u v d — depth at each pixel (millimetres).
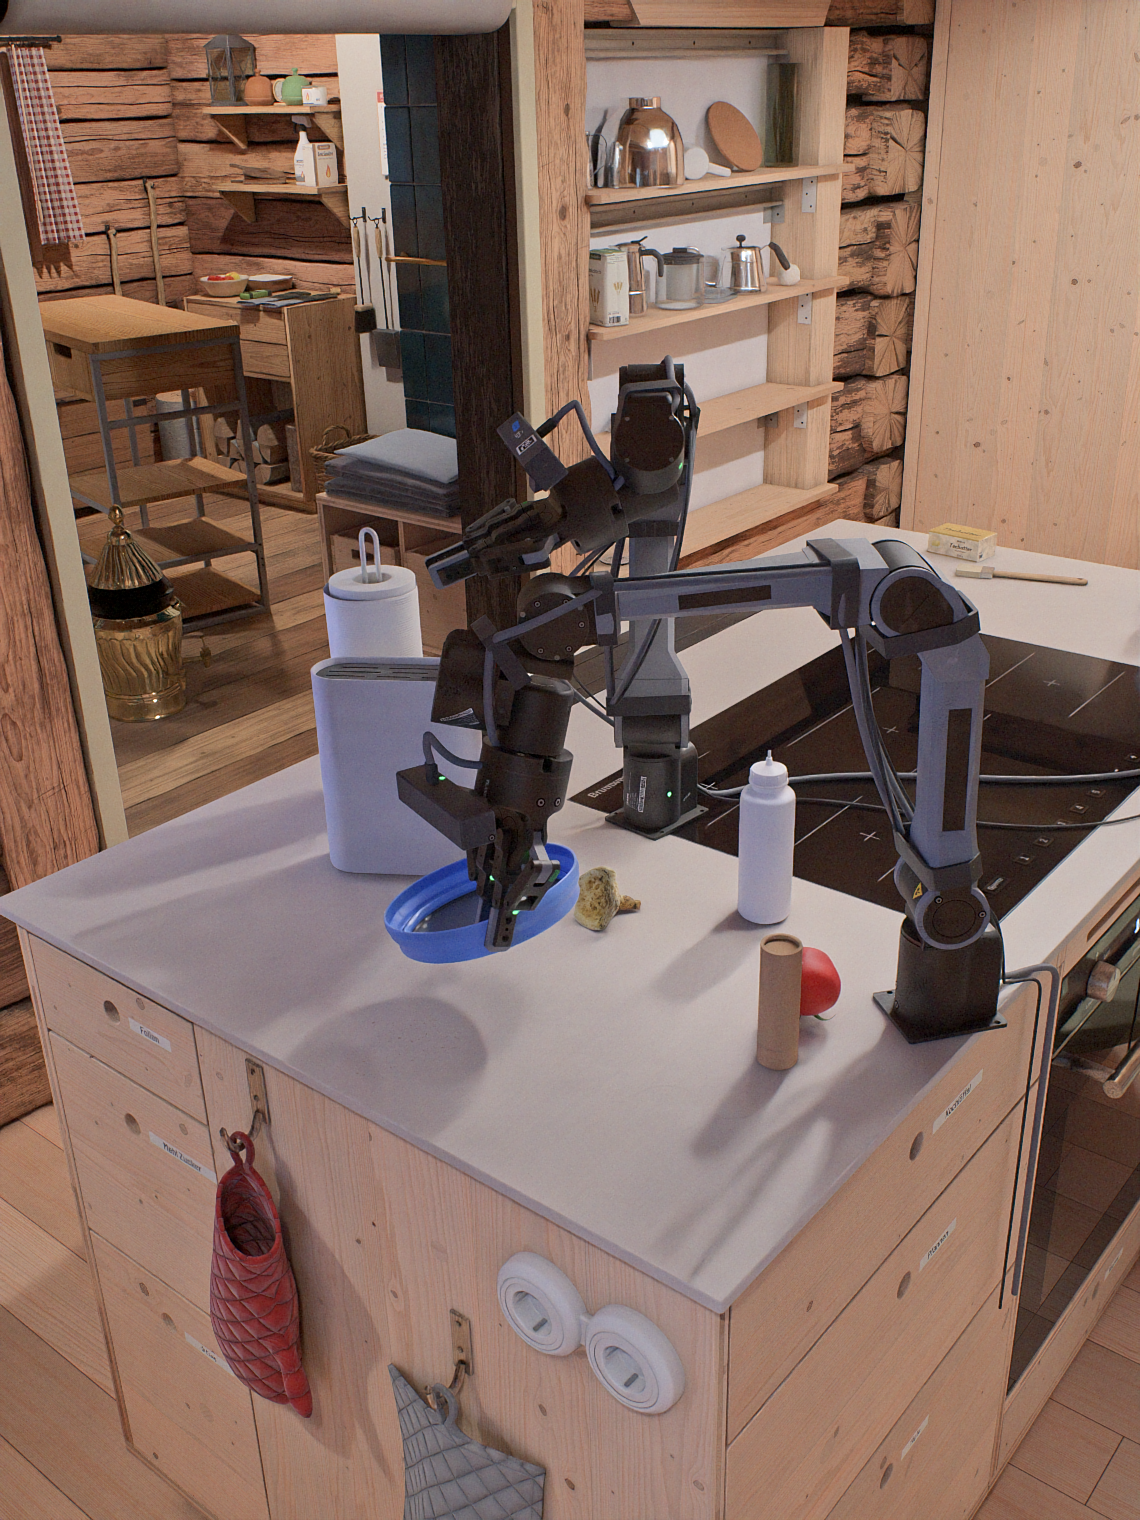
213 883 1594
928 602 1133
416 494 4453
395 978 1417
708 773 1810
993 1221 1552
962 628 1144
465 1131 1209
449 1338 1310
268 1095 1367
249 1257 1327
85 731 2557
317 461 6164
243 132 6387
